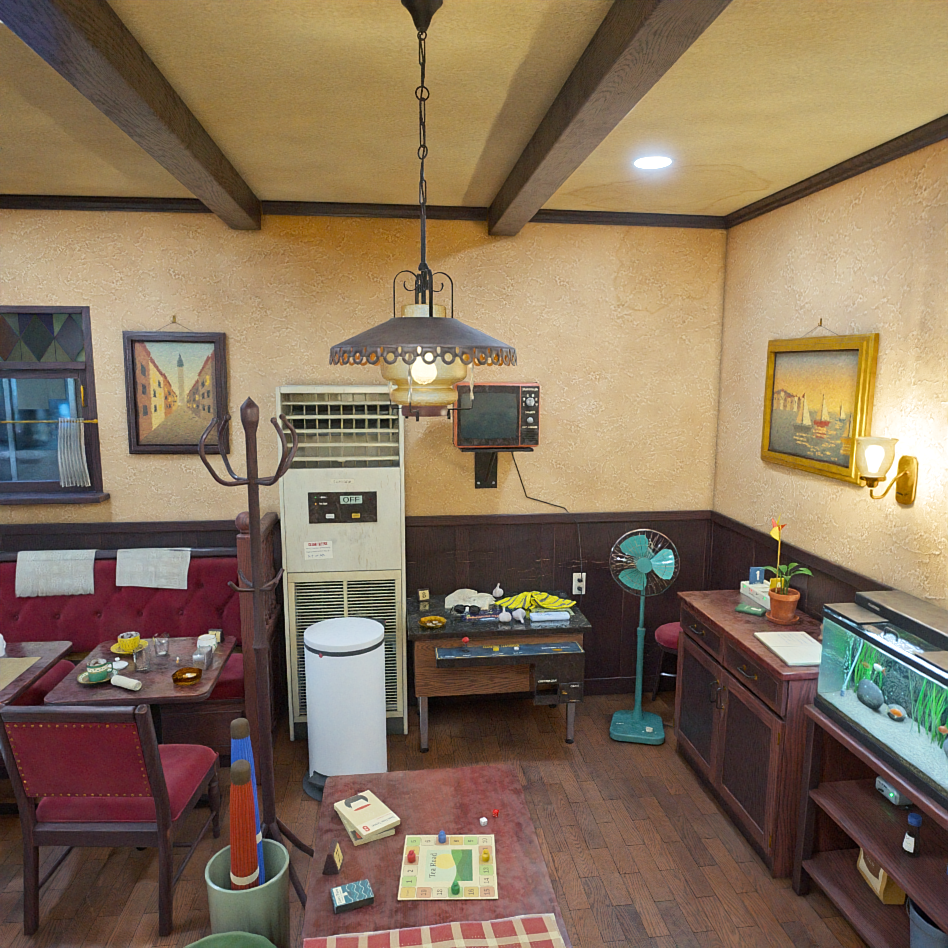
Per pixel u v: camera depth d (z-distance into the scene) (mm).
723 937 2275
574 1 1542
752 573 3246
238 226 3327
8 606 3403
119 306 3393
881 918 2167
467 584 3818
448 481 3729
